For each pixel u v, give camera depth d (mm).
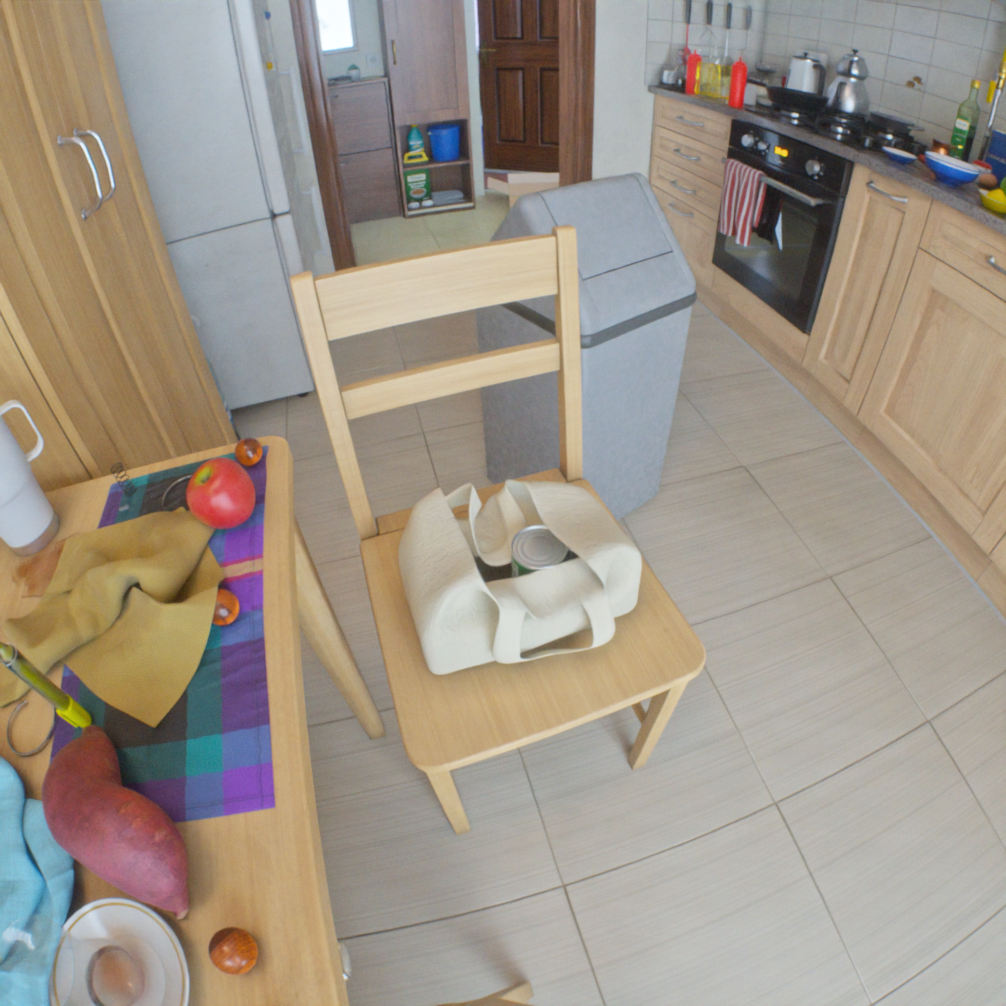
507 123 3889
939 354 1248
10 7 456
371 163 3173
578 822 1010
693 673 740
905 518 1515
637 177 1103
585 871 942
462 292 772
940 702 1103
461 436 1835
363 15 2710
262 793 370
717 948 816
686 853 950
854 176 1339
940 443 1313
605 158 2348
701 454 1740
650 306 1103
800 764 1052
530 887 925
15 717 398
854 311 1513
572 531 738
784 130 1502
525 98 3700
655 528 1534
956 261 1111
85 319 724
